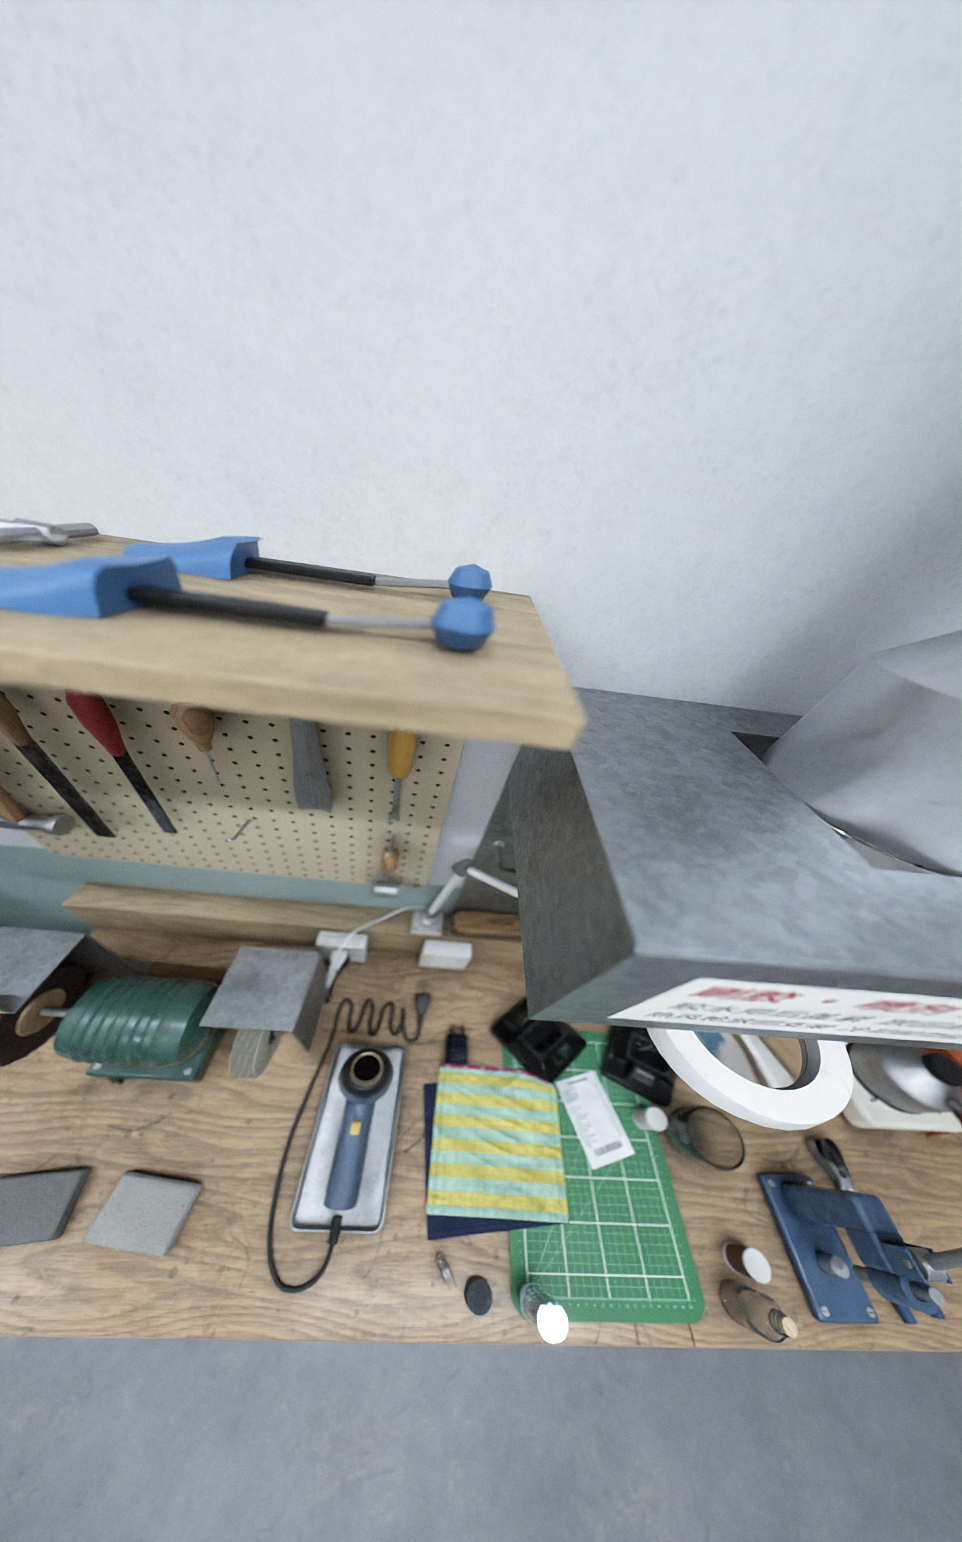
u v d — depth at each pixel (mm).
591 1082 688
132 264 201
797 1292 527
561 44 156
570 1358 902
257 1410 806
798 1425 871
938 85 159
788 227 185
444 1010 755
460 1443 805
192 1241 497
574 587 312
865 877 208
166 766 469
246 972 564
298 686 135
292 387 233
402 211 186
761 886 193
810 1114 290
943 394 224
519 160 175
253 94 166
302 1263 494
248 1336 448
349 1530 725
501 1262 515
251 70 163
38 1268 466
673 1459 821
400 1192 554
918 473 251
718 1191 597
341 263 198
